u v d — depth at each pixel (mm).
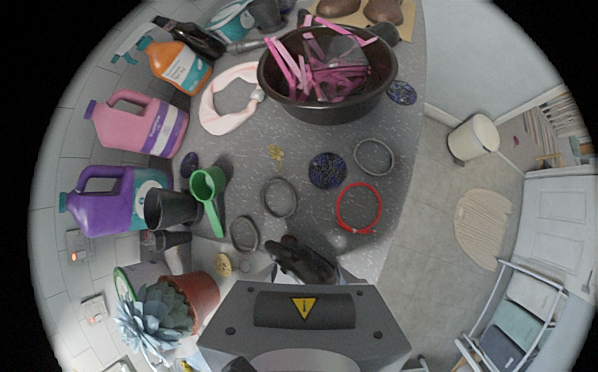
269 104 250
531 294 521
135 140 170
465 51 282
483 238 1002
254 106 242
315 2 183
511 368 395
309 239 269
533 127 652
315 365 65
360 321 111
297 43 183
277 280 285
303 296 115
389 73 154
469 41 208
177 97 273
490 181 937
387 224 250
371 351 85
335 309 107
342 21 194
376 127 233
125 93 100
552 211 474
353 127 238
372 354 82
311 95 237
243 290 138
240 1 128
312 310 106
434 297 1127
